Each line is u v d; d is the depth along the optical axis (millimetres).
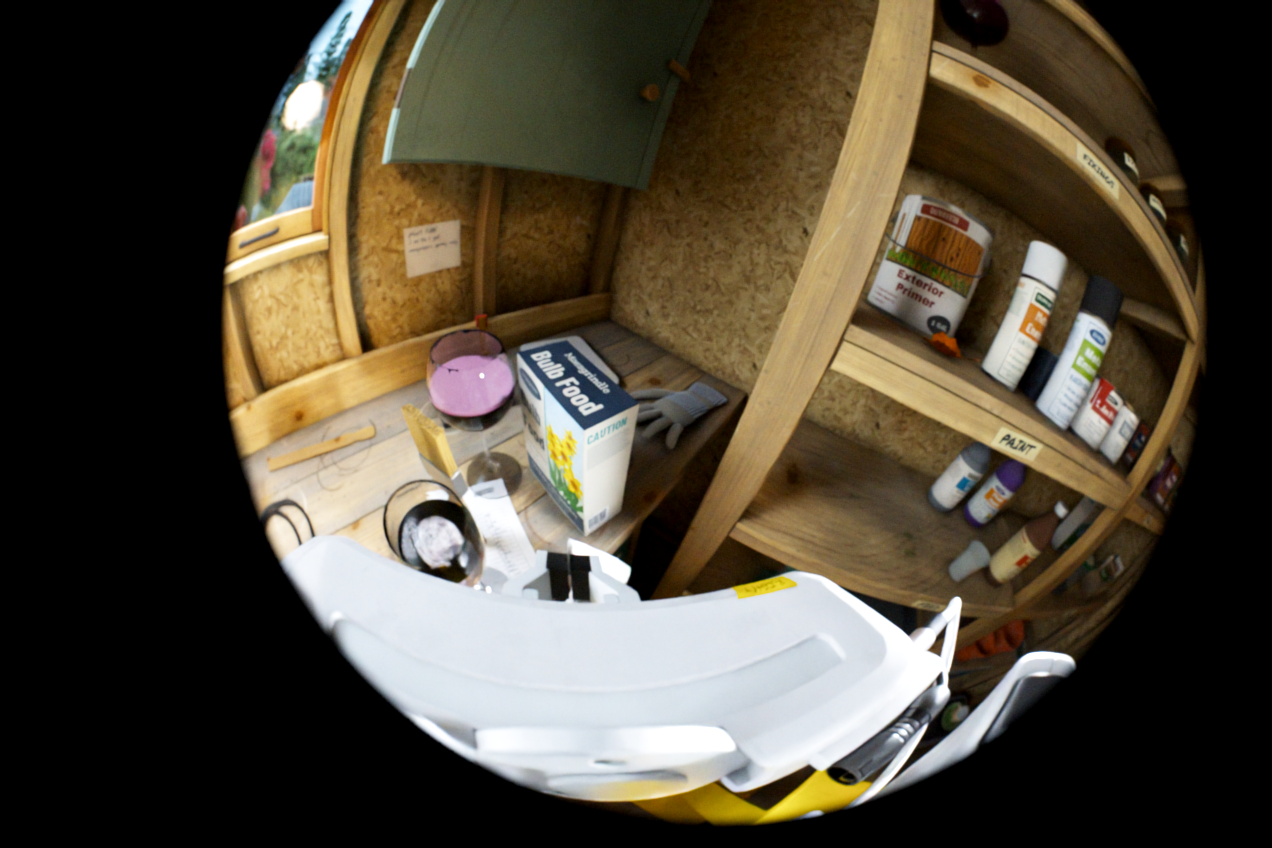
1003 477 395
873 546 380
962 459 455
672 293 795
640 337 868
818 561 349
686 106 647
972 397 223
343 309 218
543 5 168
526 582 68
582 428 230
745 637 57
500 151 255
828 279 266
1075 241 258
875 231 236
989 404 214
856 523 427
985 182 357
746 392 766
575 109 312
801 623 62
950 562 336
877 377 268
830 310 272
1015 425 200
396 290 351
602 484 290
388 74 137
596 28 249
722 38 550
